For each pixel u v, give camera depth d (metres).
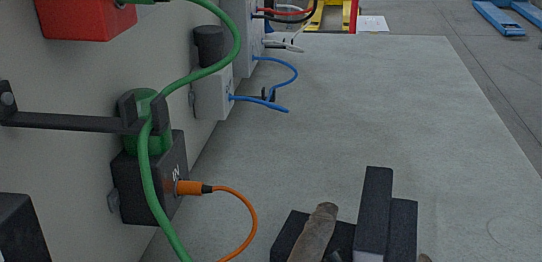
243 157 0.649
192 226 0.516
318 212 0.482
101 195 0.380
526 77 3.188
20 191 0.281
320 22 4.578
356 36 1.185
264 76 0.936
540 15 4.341
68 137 0.328
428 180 0.596
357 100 0.825
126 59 0.409
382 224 0.374
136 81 0.432
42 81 0.296
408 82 0.899
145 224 0.416
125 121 0.247
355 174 0.609
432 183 0.590
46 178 0.306
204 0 0.292
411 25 4.427
